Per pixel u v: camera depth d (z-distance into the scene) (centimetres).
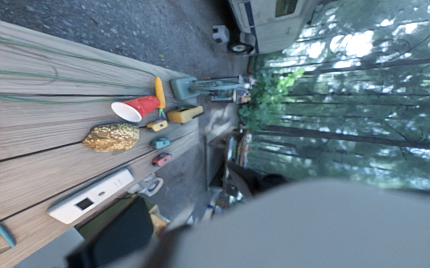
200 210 328.8
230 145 260.8
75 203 24.2
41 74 19.1
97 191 27.4
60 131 22.1
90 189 26.4
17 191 19.1
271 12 180.9
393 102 917.2
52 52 19.6
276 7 170.4
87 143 25.1
